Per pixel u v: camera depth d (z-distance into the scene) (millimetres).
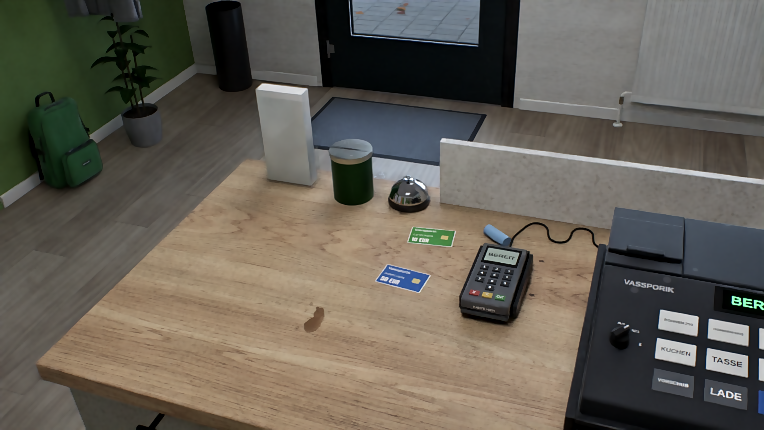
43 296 2756
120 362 1140
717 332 902
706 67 3390
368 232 1407
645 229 1050
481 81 3924
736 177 1253
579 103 3799
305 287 1275
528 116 3848
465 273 1289
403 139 3678
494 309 1153
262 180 1589
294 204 1502
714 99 3452
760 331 895
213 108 4097
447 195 1468
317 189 1548
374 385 1077
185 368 1123
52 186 3408
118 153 3694
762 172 3282
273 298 1254
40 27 3334
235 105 4118
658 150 3488
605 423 870
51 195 3376
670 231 1043
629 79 3641
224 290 1278
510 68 3822
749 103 3406
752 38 3251
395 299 1238
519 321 1179
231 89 4264
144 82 3569
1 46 3150
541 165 1358
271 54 4294
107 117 3854
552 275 1274
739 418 828
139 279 1314
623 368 888
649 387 867
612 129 3686
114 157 3660
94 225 3149
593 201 1361
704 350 890
